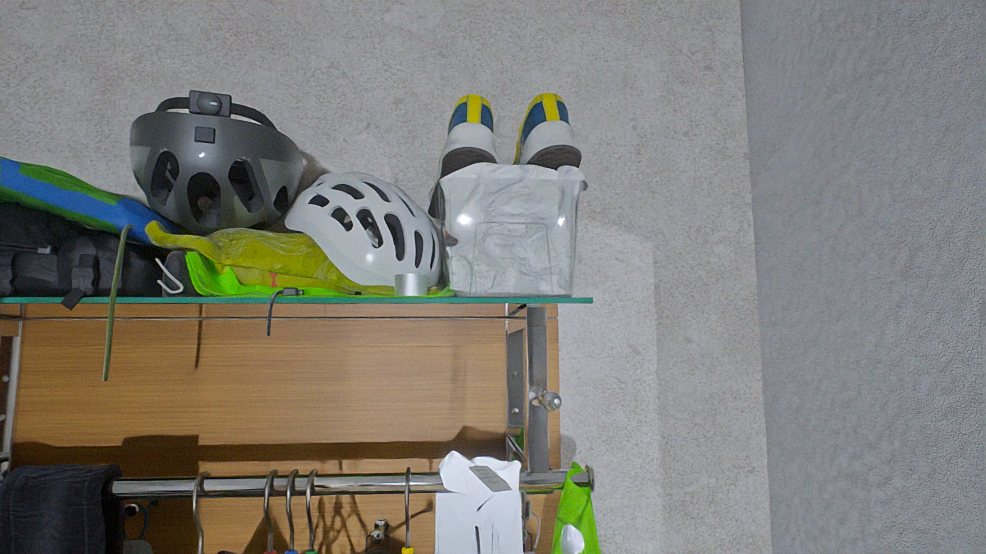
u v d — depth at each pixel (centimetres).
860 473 82.0
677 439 105.3
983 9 63.2
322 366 100.5
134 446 96.9
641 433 105.0
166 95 106.7
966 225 65.3
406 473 72.4
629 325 107.2
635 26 114.4
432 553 98.0
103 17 107.6
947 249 67.7
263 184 79.5
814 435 92.3
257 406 99.0
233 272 80.7
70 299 71.7
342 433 99.4
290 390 99.7
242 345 100.1
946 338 67.9
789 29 99.4
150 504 94.9
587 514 71.3
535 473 73.6
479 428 101.0
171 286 74.2
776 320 103.2
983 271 63.1
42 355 97.7
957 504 66.3
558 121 82.2
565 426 104.3
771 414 104.6
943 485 68.1
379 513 98.2
